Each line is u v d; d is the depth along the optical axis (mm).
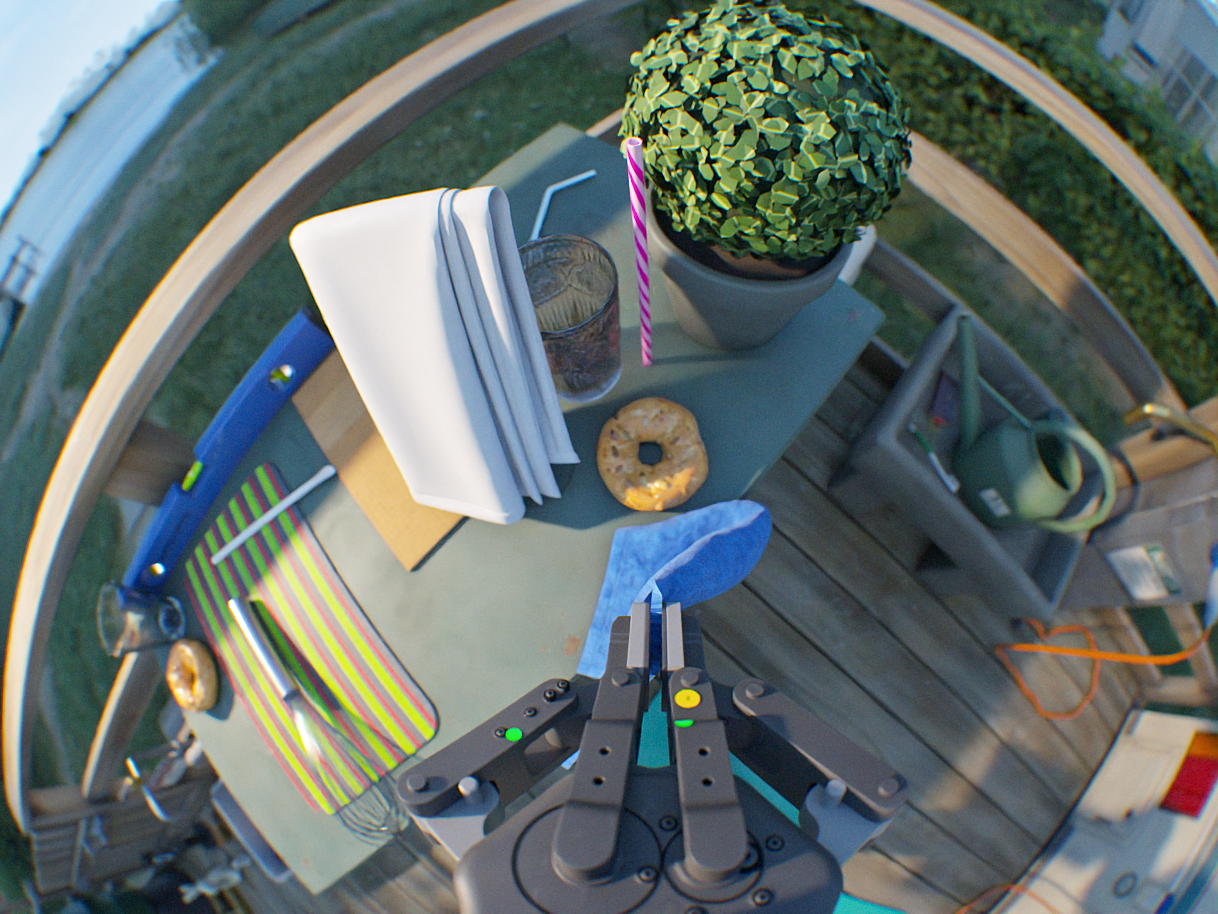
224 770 337
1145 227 852
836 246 282
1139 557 491
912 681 928
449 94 349
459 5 2874
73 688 1675
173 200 2651
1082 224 1246
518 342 259
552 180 466
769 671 985
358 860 307
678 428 352
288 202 312
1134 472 533
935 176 569
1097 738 748
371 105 322
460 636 357
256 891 883
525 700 122
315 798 325
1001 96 1174
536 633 352
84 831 364
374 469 396
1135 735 646
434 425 290
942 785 834
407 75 331
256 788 331
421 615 364
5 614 1951
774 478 1095
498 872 72
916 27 350
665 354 398
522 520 375
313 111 2468
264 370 386
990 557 626
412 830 950
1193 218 638
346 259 211
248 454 424
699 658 142
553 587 360
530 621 355
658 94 173
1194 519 335
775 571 1041
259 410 409
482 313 231
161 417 1929
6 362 3435
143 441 343
